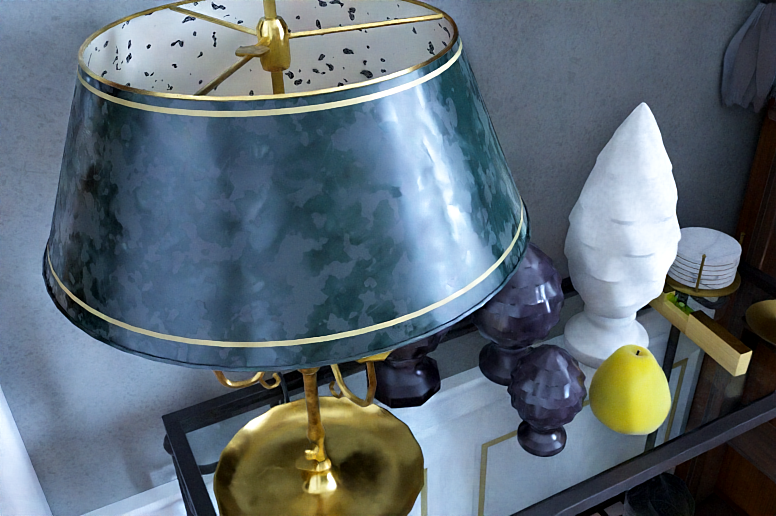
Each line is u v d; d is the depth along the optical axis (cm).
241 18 66.7
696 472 141.7
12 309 78.7
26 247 76.3
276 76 55.5
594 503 78.2
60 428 88.2
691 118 113.3
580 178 108.4
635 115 80.3
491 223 52.4
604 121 105.3
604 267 85.0
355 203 45.3
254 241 44.6
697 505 145.4
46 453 88.9
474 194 50.9
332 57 70.9
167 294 46.1
